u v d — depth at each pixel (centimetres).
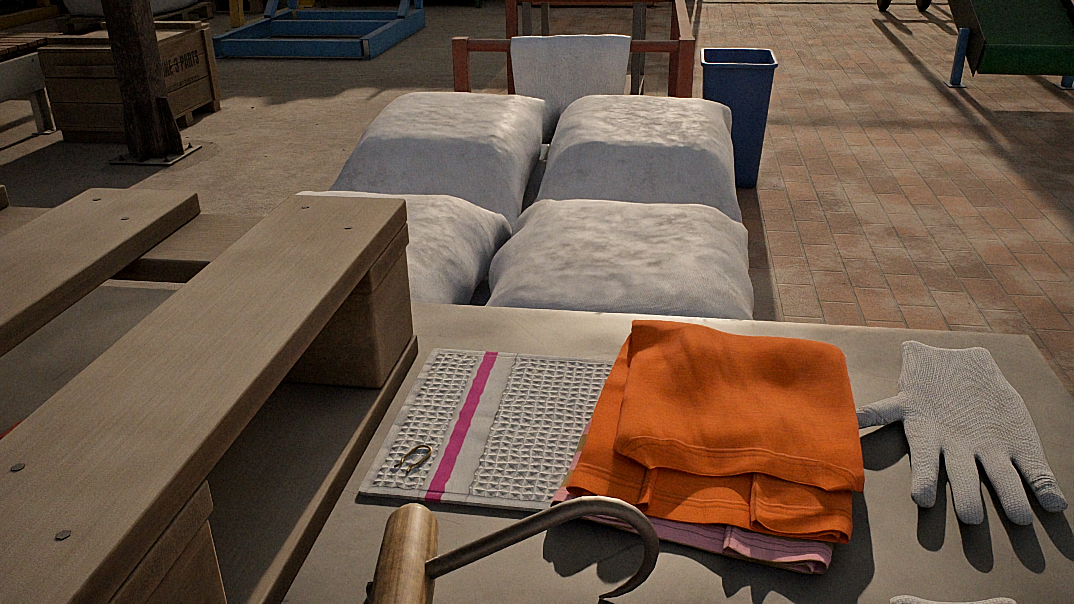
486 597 53.3
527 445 66.7
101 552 36.0
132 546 37.6
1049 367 75.9
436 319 86.1
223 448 45.1
